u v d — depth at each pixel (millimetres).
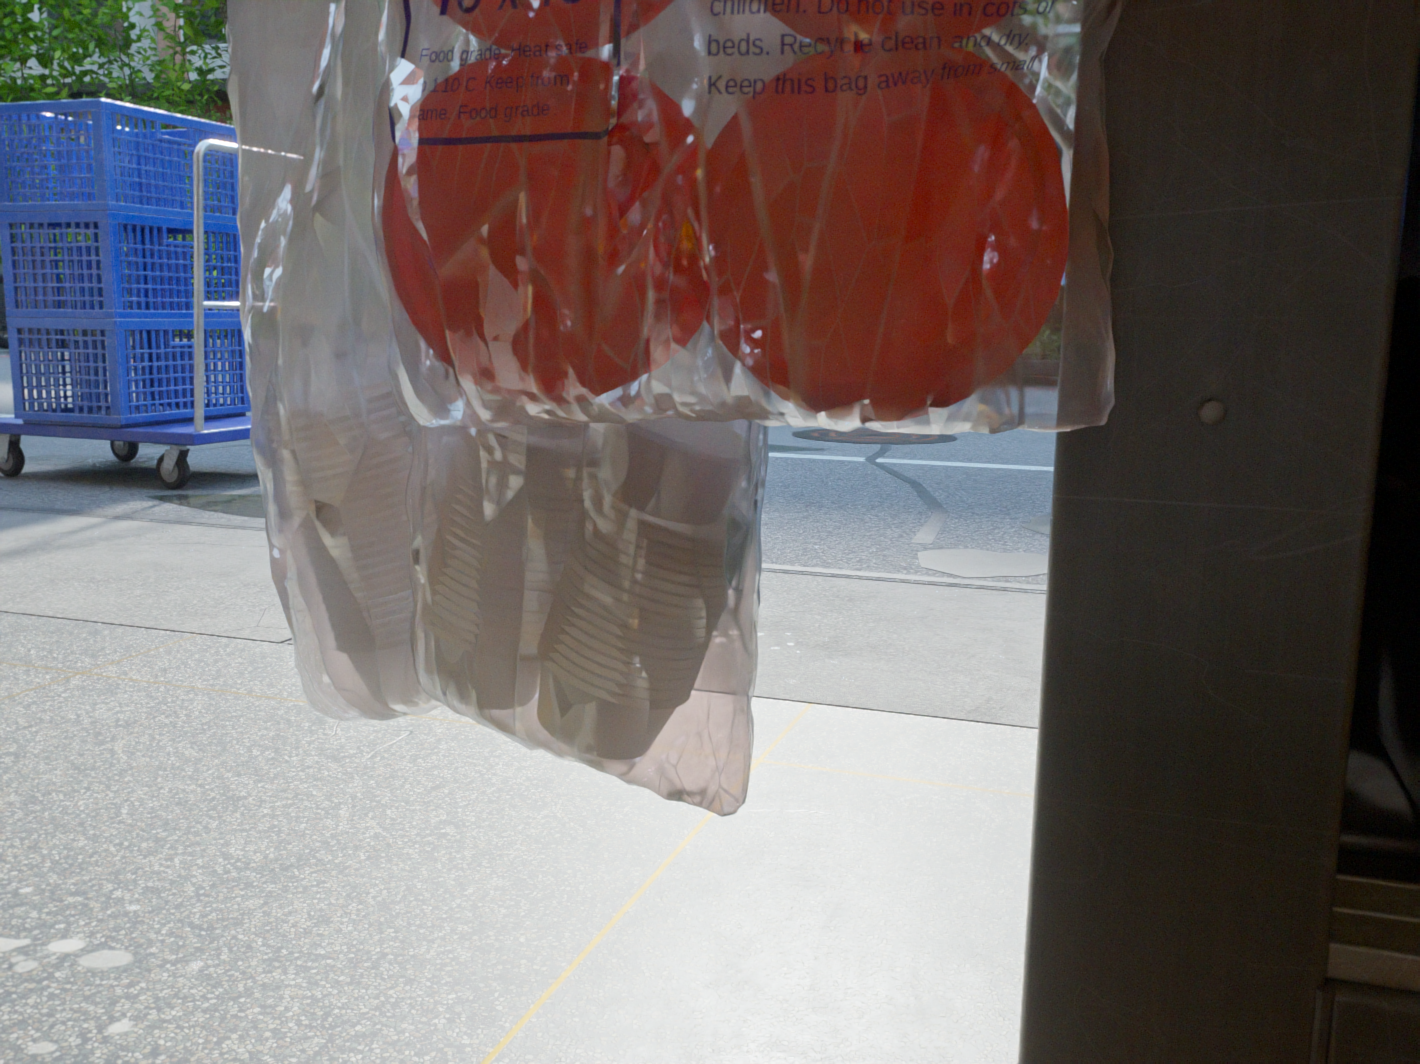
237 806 1234
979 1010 890
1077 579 331
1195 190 308
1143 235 313
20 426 3463
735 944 978
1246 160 303
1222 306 310
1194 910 334
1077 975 347
